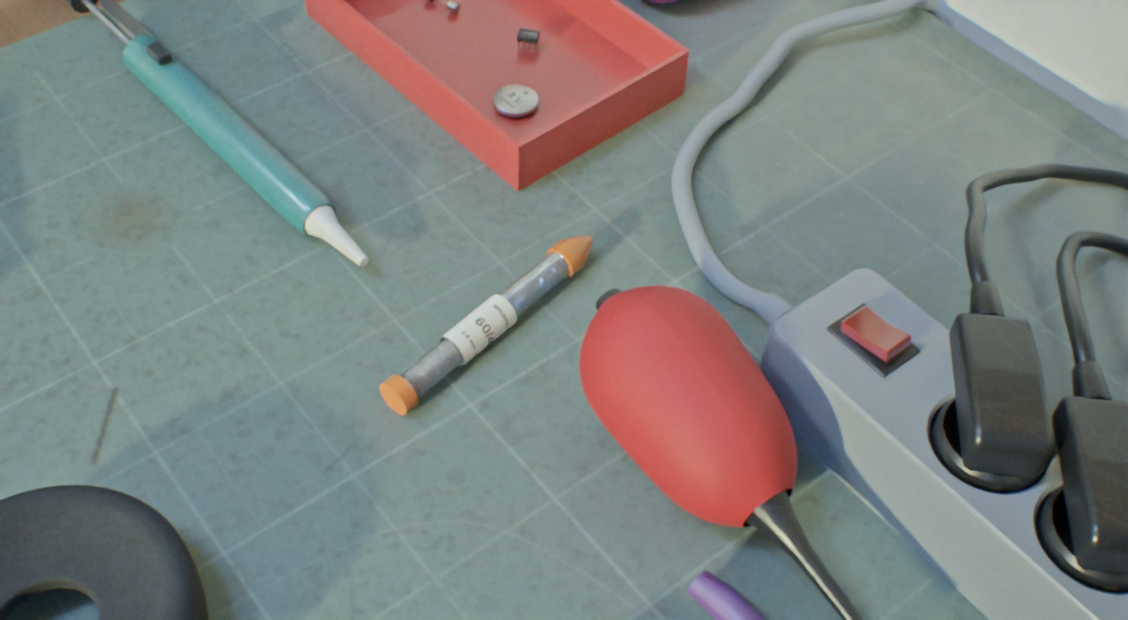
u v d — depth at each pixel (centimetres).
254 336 46.1
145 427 43.3
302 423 43.6
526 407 44.3
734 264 49.2
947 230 50.7
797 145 53.9
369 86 55.7
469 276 48.4
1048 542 36.8
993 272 49.3
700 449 38.4
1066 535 38.9
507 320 45.8
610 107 52.4
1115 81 56.1
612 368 40.1
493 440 43.4
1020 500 37.8
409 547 40.5
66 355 45.3
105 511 38.2
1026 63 59.6
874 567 40.5
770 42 58.6
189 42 57.4
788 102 55.8
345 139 53.4
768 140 54.1
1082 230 50.9
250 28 58.2
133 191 51.0
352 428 43.5
